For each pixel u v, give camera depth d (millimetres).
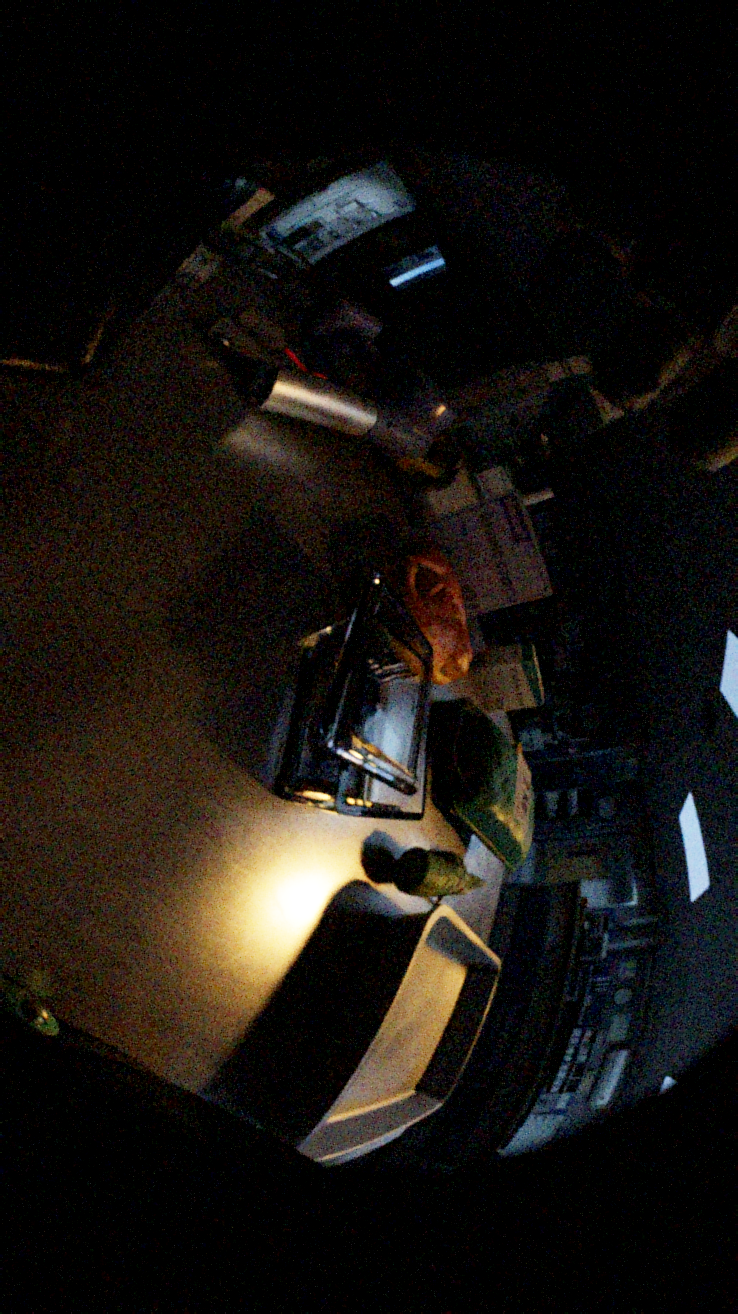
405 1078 95
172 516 102
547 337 2148
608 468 2904
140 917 56
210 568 116
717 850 1216
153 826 75
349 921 133
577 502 4689
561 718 5045
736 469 683
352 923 134
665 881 2284
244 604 129
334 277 1996
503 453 2901
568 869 5962
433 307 3131
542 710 5455
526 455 4468
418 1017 145
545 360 774
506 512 275
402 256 1739
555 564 5534
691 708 2166
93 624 72
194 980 58
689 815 2002
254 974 78
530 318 2127
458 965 222
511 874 4019
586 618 5802
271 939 93
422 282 2487
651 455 1672
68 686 62
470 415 1059
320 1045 71
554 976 1016
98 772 65
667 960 1260
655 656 3234
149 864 68
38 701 52
